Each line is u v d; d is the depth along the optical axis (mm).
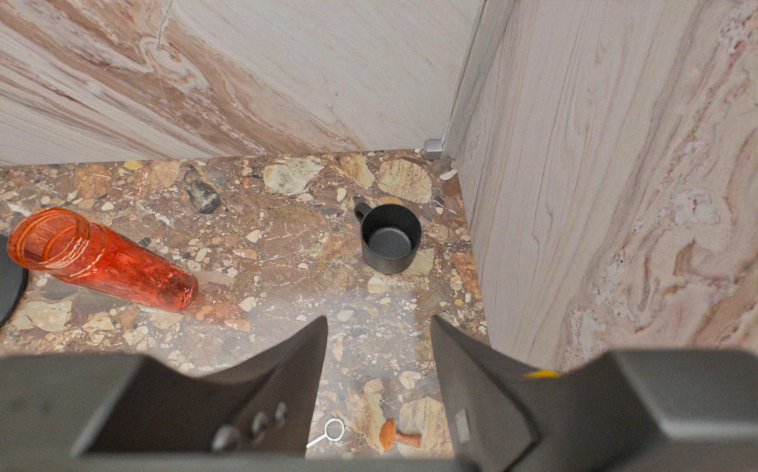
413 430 442
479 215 505
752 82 146
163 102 487
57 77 437
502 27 383
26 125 510
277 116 528
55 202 567
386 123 560
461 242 553
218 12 374
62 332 483
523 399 63
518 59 357
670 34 183
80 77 439
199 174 596
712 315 169
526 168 352
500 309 444
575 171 271
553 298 314
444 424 445
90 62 420
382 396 457
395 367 473
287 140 583
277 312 500
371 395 458
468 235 558
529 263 357
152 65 430
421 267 534
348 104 515
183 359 471
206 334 486
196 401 50
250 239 547
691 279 179
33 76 433
